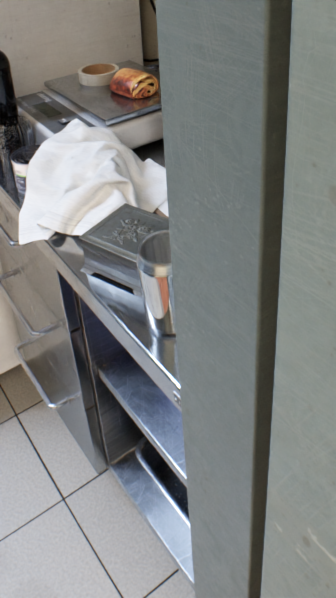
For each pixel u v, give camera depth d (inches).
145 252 24.91
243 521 14.03
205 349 12.77
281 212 9.85
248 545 14.26
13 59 47.37
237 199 9.95
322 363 6.86
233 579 16.03
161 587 41.86
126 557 44.07
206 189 10.70
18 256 44.49
